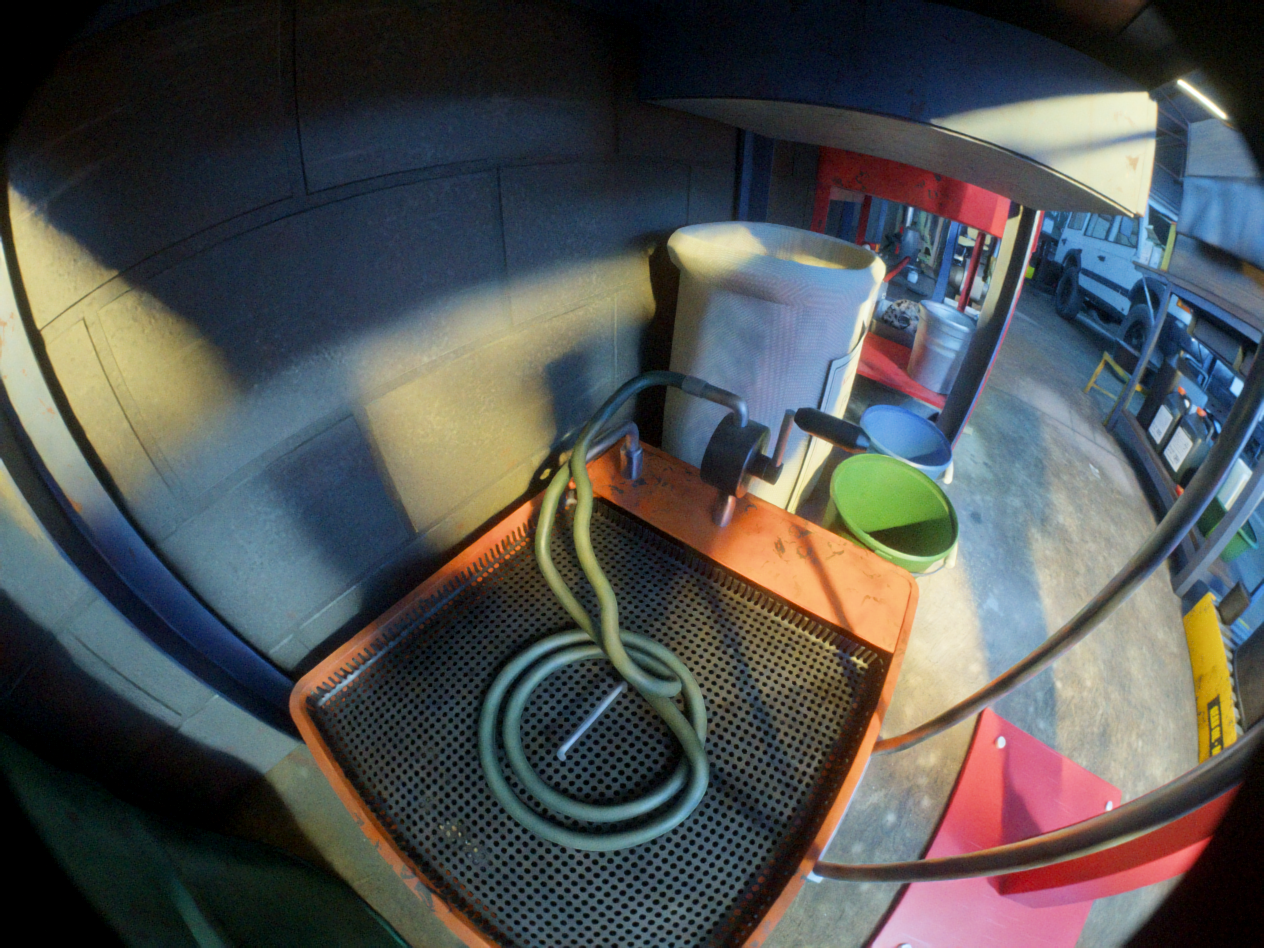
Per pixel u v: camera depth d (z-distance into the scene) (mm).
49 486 98
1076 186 153
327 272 276
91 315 114
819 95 256
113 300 127
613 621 348
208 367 219
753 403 552
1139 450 828
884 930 210
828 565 447
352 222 273
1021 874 179
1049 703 399
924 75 187
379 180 273
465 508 539
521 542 512
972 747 384
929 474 634
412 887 182
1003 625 545
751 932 166
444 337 409
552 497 427
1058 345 2111
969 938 147
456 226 358
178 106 99
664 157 548
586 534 393
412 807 256
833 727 322
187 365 202
